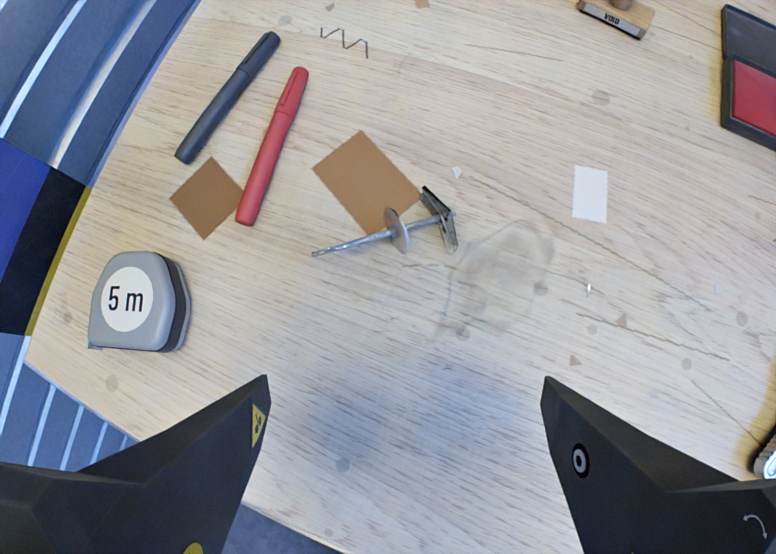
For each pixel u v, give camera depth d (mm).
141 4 531
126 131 363
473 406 282
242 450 106
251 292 317
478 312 293
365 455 285
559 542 257
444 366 290
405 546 270
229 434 100
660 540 63
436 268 303
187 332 318
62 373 327
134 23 530
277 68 352
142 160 354
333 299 308
